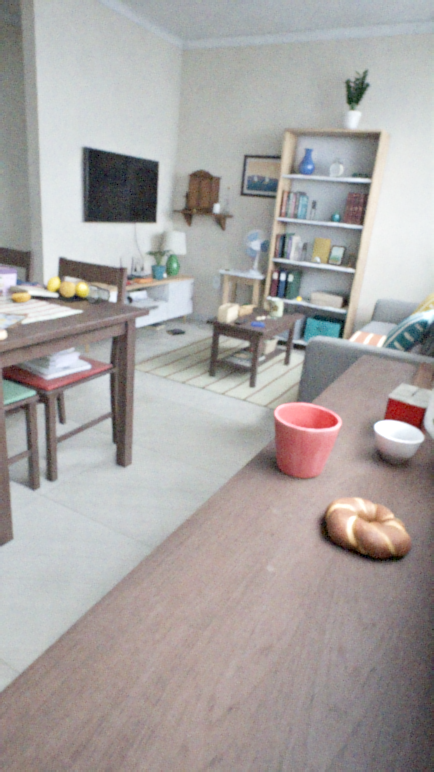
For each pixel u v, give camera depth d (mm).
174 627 494
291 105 4174
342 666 468
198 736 395
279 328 3484
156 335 4550
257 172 4466
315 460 775
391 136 3867
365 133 3758
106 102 3866
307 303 4317
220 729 402
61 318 1798
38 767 364
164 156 4665
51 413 2012
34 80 3294
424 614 540
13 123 4473
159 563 579
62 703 411
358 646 492
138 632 485
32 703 409
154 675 443
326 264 4240
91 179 3838
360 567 603
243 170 4516
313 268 4438
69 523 1873
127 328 2049
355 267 4214
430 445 952
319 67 3988
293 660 470
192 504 2063
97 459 2342
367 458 878
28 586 1560
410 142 3814
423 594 569
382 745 401
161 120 4499
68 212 3802
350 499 682
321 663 470
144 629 489
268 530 656
